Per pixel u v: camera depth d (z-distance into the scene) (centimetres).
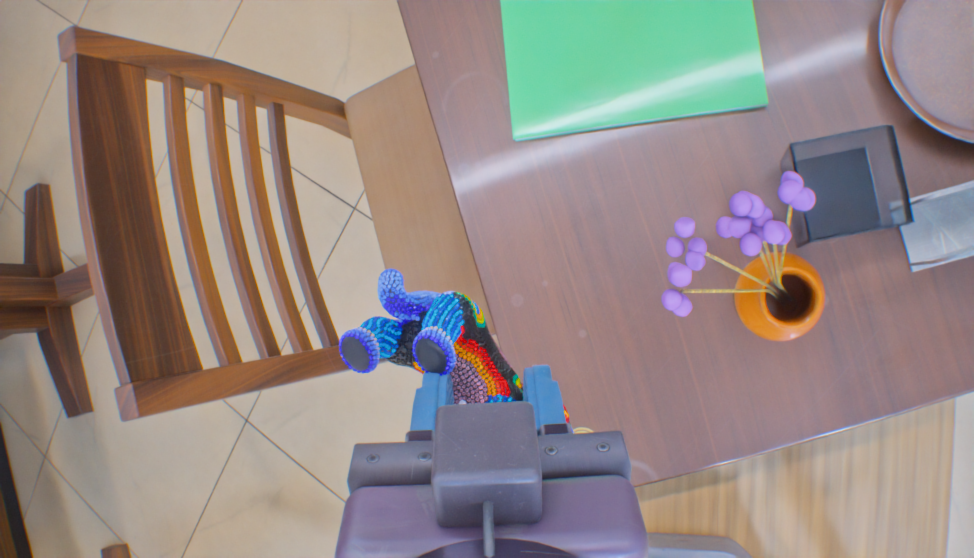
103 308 60.6
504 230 63.3
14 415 191.8
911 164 52.3
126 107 67.8
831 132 54.4
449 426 20.7
